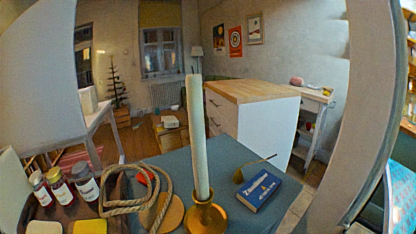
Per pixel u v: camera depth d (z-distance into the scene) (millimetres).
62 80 447
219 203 275
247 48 2327
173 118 1720
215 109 1247
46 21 262
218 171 374
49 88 398
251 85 1160
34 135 351
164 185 328
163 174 358
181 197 294
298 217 829
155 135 2437
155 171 377
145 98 3499
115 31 2600
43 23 250
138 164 387
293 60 1588
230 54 2792
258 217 228
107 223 183
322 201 232
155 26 3150
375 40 81
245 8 2080
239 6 2188
